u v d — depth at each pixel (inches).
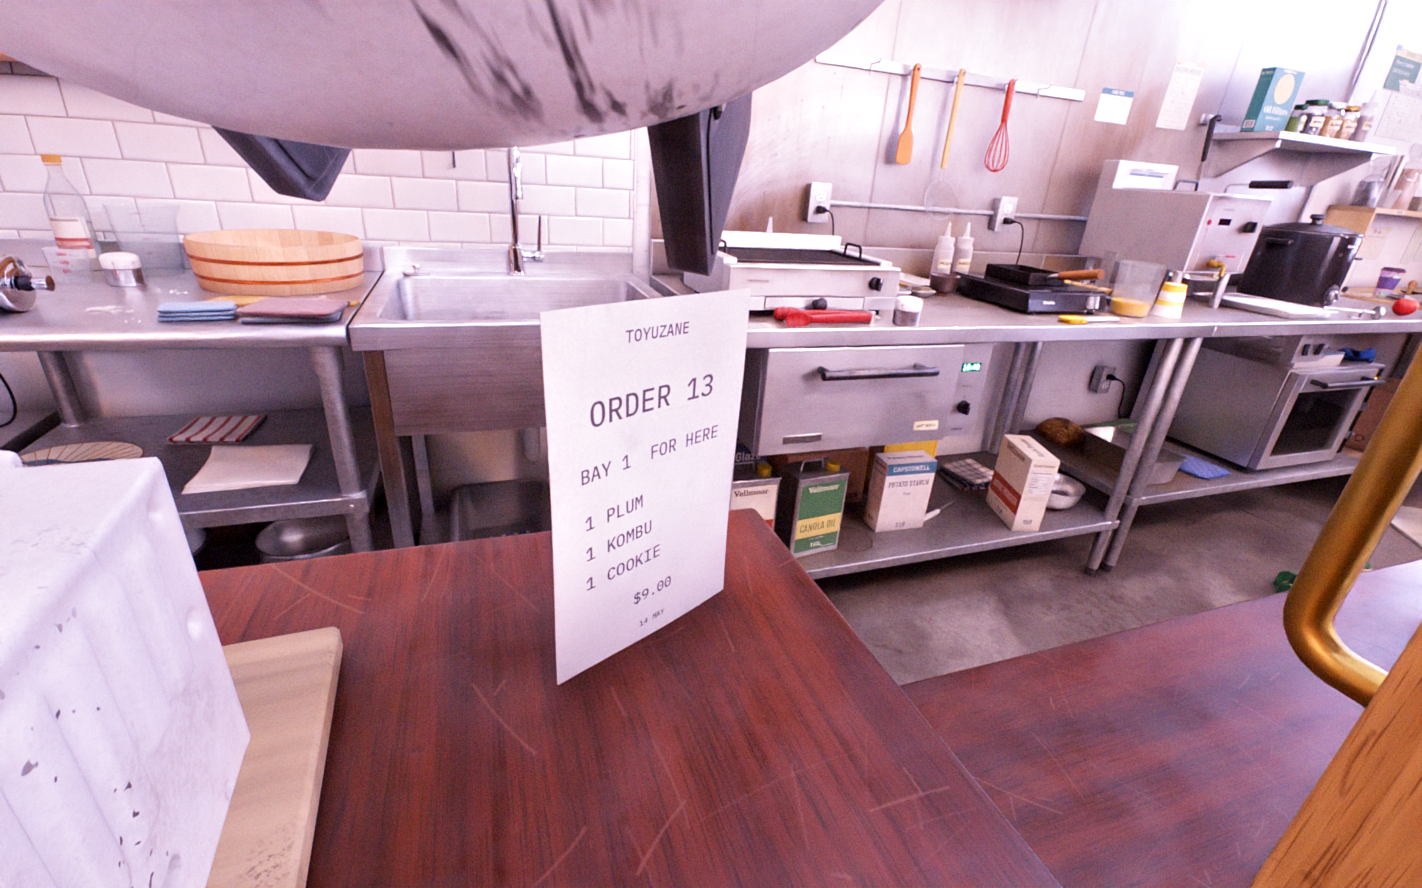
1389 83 103.25
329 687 6.70
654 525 7.69
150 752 4.18
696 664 7.88
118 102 53.43
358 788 6.03
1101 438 92.19
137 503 4.37
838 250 67.57
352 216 62.37
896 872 5.66
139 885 3.88
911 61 74.98
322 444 59.53
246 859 5.00
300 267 51.72
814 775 6.53
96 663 3.63
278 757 5.84
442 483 76.74
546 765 6.41
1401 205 109.33
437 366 48.05
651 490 7.46
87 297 47.00
